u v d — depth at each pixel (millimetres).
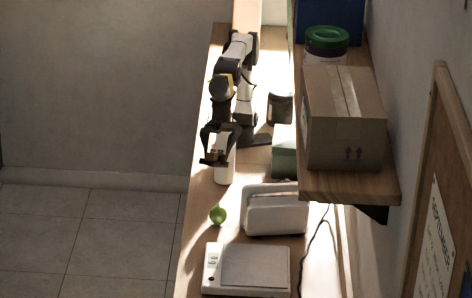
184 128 4608
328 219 2965
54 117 4605
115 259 4272
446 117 1425
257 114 3292
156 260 4279
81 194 4725
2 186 4757
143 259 4281
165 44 4405
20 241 4356
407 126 1844
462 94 1378
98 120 4604
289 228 2858
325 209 3013
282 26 4312
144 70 4471
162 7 4320
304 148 1976
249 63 3080
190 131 4615
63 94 4545
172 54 4428
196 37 4384
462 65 1386
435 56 1595
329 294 2639
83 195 4718
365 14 2620
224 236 2862
